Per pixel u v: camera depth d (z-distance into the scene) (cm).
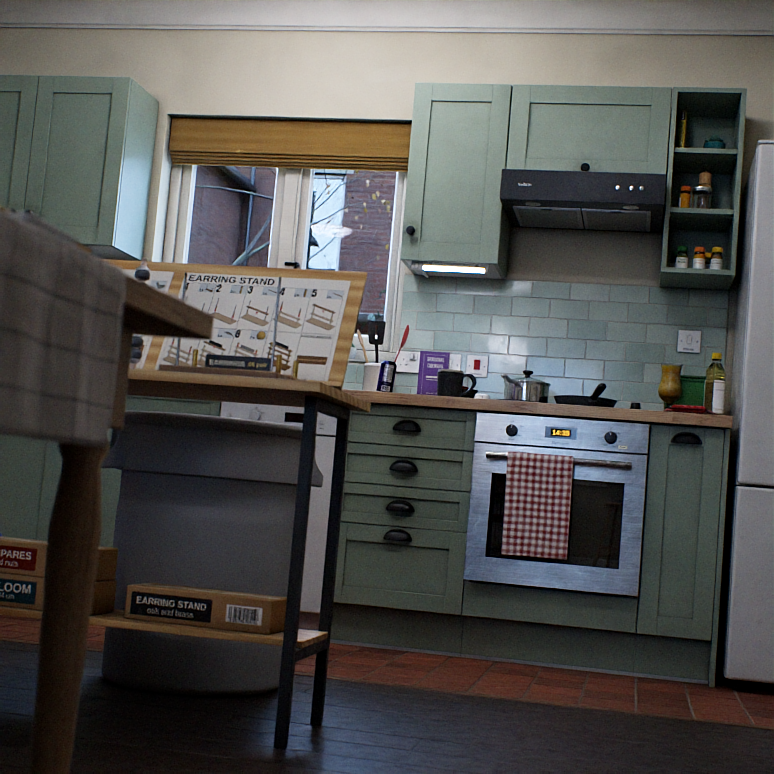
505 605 439.1
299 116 533.8
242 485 323.1
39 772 146.1
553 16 513.9
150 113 537.9
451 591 443.2
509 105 483.5
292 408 459.4
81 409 122.9
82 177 515.7
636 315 497.5
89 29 556.7
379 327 495.2
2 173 522.9
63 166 517.9
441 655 446.7
